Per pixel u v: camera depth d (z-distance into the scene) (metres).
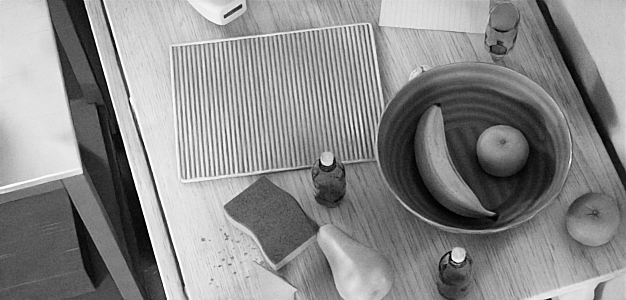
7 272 2.012
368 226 1.485
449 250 1.467
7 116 1.613
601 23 1.441
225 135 1.541
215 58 1.592
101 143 2.223
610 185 1.495
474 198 1.451
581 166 1.507
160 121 1.558
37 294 2.050
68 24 2.032
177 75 1.582
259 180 1.486
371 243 1.475
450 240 1.473
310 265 1.466
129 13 1.630
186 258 1.476
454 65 1.495
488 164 1.471
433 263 1.461
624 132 1.474
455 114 1.529
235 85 1.572
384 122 1.471
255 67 1.583
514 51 1.581
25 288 2.017
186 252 1.480
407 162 1.502
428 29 1.600
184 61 1.592
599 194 1.441
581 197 1.444
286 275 1.462
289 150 1.529
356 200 1.500
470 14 1.607
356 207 1.496
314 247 1.476
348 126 1.540
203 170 1.522
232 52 1.594
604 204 1.430
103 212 1.716
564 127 1.456
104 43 1.643
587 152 1.515
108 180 2.190
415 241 1.474
